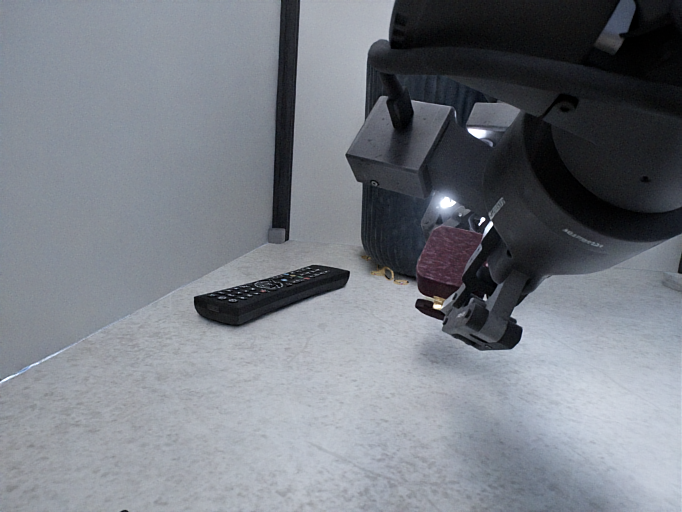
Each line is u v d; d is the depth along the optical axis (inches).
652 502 8.59
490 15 4.55
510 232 7.54
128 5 15.45
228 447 9.60
